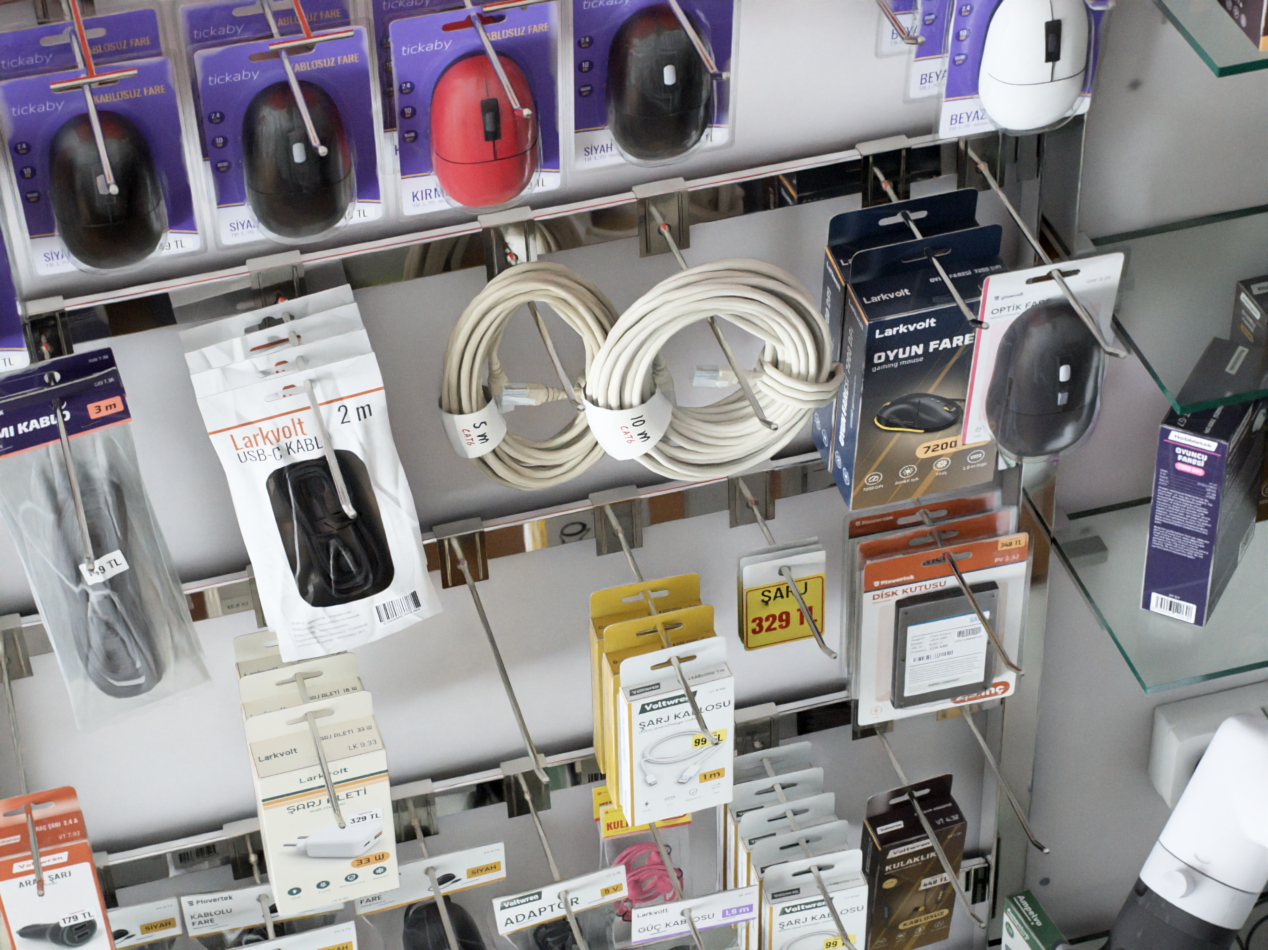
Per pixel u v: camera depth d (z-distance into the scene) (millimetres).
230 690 1918
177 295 1676
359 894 1875
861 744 2118
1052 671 2121
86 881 1748
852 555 1897
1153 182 1844
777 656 2034
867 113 1749
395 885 1880
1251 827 1860
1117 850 2278
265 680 1791
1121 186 1839
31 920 1761
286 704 1799
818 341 1691
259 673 1784
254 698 1801
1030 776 2145
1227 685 2183
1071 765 2196
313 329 1676
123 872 1971
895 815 2015
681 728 1817
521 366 1805
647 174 1736
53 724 1896
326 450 1586
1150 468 2011
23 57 1503
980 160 1765
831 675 2062
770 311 1654
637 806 1858
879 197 1763
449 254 1708
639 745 1816
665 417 1684
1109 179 1833
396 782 2016
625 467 1882
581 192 1731
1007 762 2127
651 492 1875
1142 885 1914
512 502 1876
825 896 1937
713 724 1824
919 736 2129
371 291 1738
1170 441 1828
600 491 1876
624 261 1773
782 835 1972
